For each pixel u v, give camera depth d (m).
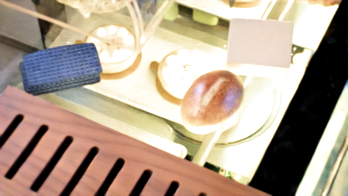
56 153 1.050
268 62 1.131
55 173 1.024
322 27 1.755
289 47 1.146
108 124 1.405
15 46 2.835
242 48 1.147
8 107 1.089
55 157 1.052
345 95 1.931
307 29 1.752
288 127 1.107
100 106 1.631
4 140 1.075
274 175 1.061
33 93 1.124
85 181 1.017
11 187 1.012
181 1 1.569
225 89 1.078
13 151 1.045
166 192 1.011
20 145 1.051
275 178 1.058
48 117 1.078
